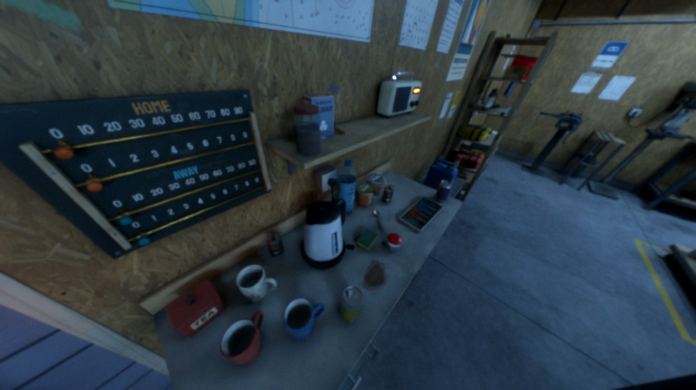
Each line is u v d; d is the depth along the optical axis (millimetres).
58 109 300
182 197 481
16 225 328
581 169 3310
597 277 1760
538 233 2184
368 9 659
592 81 2931
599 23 2689
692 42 2338
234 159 535
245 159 558
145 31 337
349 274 697
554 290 1629
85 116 321
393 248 771
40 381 526
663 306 1574
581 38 2844
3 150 282
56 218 357
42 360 509
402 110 940
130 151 378
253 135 541
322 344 525
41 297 388
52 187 328
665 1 2346
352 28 645
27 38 267
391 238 769
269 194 700
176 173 450
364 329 560
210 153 472
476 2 1254
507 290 1602
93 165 351
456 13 1122
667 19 2381
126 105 349
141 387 777
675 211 2727
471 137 2242
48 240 361
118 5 306
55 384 554
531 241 2076
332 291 643
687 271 1717
